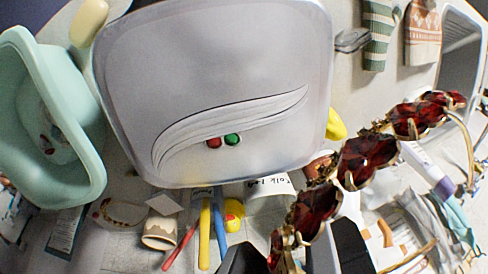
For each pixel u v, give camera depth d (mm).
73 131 137
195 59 117
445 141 459
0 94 101
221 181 196
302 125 164
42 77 93
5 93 116
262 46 119
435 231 221
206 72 123
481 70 254
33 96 177
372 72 243
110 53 104
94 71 112
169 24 101
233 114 143
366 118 323
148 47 107
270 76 132
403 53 239
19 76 128
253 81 132
